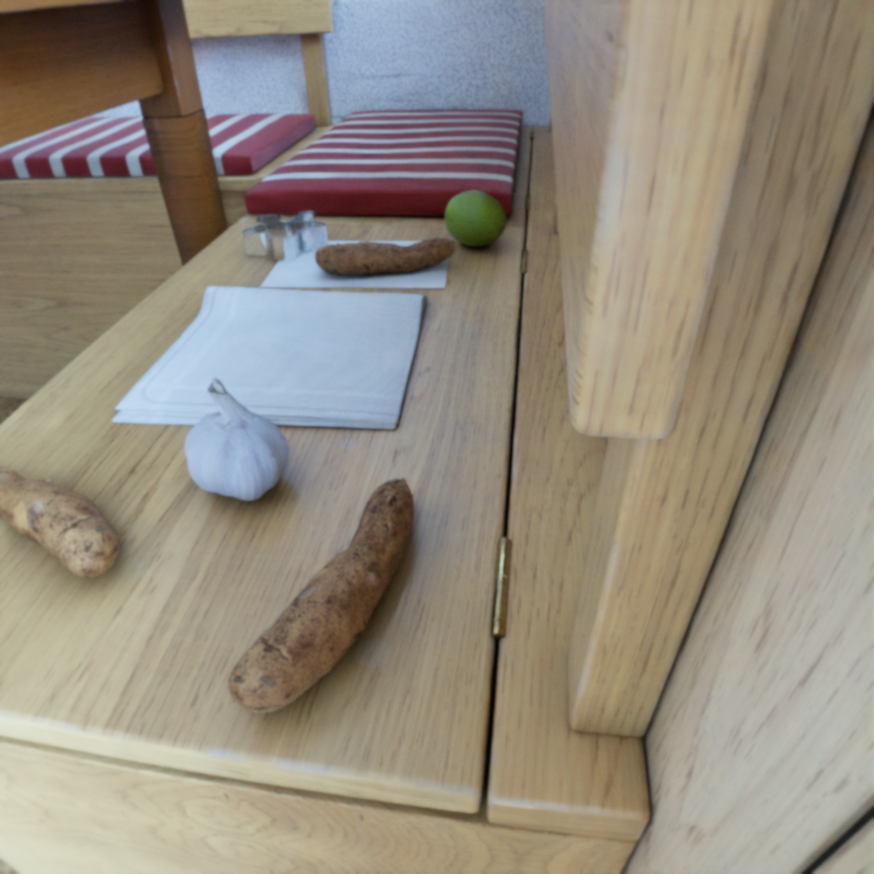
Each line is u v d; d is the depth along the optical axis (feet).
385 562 0.950
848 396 0.365
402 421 1.353
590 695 0.734
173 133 2.512
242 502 1.156
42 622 0.941
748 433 0.481
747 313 0.422
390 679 0.862
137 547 1.067
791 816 0.387
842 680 0.346
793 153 0.357
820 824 0.357
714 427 0.482
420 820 0.794
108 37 2.047
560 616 0.941
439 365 1.539
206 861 1.056
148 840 1.033
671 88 0.264
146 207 3.261
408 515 1.020
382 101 3.980
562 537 1.071
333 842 0.894
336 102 4.019
